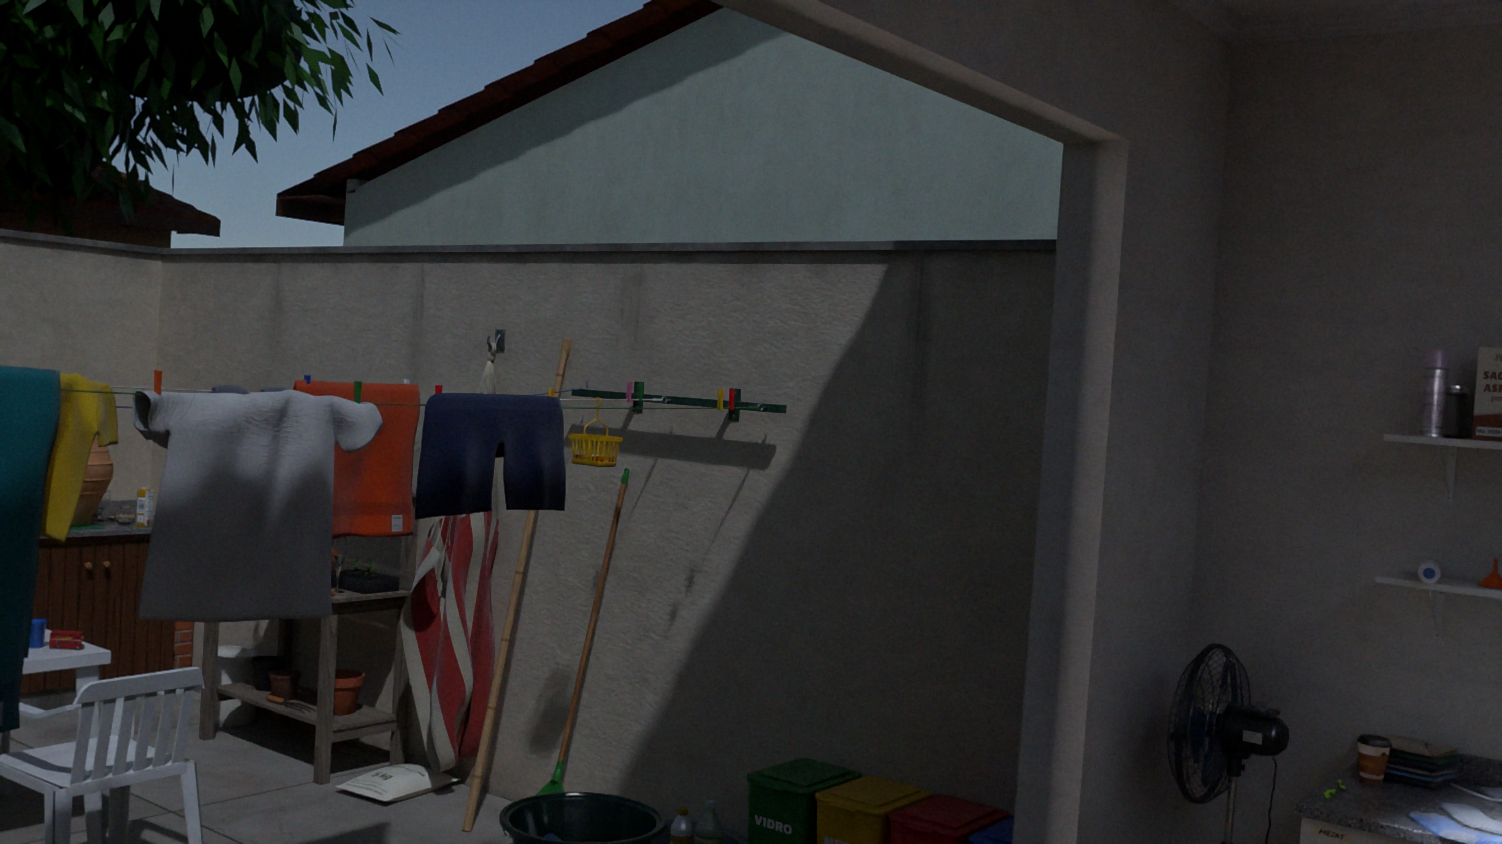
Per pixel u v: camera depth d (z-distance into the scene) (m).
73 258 7.234
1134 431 3.709
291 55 11.304
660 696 5.396
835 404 4.923
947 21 2.800
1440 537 3.731
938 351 4.675
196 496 3.230
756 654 5.118
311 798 5.728
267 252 6.984
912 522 4.727
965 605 4.600
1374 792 3.499
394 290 6.404
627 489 5.514
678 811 5.052
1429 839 3.177
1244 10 3.924
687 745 5.311
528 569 5.846
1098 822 3.712
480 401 3.924
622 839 3.848
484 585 5.920
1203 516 4.124
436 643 5.973
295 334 6.864
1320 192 3.932
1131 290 3.627
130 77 11.110
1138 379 3.706
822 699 4.939
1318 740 3.915
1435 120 3.751
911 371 4.737
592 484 5.630
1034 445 4.458
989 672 4.543
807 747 4.975
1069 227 3.642
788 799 4.568
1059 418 3.652
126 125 11.356
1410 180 3.788
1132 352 3.661
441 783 5.952
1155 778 4.022
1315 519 3.929
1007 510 4.513
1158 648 3.964
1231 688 3.787
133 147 11.723
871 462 4.829
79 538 6.833
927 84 3.059
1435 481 3.740
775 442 5.079
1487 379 3.559
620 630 5.527
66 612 6.803
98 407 3.463
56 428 2.967
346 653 6.584
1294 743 3.955
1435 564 3.540
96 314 7.354
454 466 3.838
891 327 4.788
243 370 7.132
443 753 5.771
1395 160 3.812
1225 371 4.090
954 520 4.629
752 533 5.137
